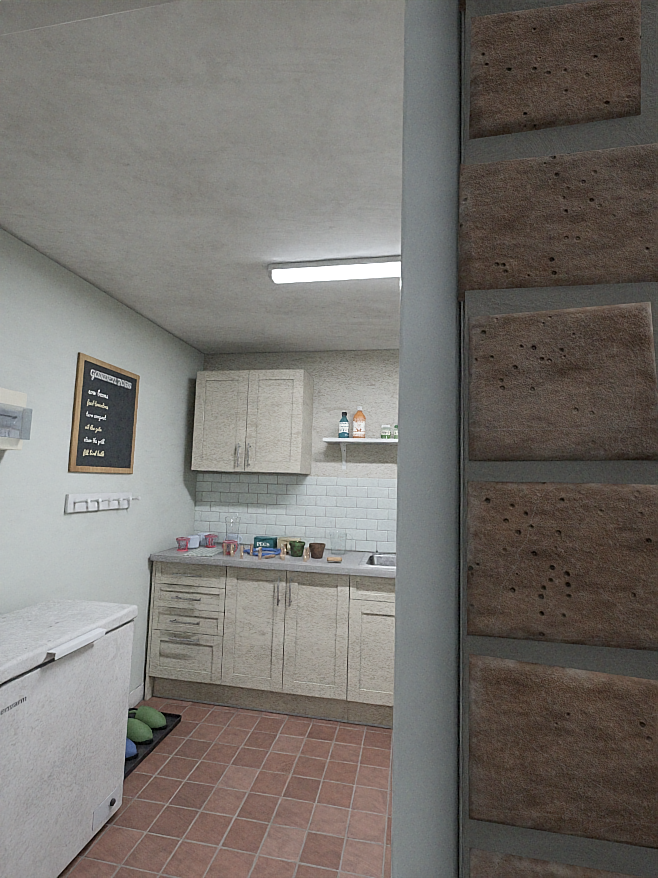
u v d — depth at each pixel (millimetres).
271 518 3335
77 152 1364
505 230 201
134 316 2679
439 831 198
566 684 177
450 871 195
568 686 177
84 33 994
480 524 189
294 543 2893
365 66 1052
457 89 230
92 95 1156
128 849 1677
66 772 1541
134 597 2715
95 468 2339
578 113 199
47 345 2043
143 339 2772
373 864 1646
